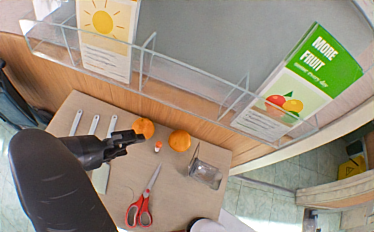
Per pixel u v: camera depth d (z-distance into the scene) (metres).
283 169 1.560
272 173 1.501
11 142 0.109
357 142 1.908
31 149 0.112
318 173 1.685
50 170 0.106
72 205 0.100
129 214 0.397
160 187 0.458
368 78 0.186
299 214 1.361
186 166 0.509
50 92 0.634
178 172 0.493
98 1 0.156
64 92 0.582
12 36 0.316
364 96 0.220
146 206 0.412
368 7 0.070
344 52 0.125
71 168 0.126
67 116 0.465
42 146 0.125
